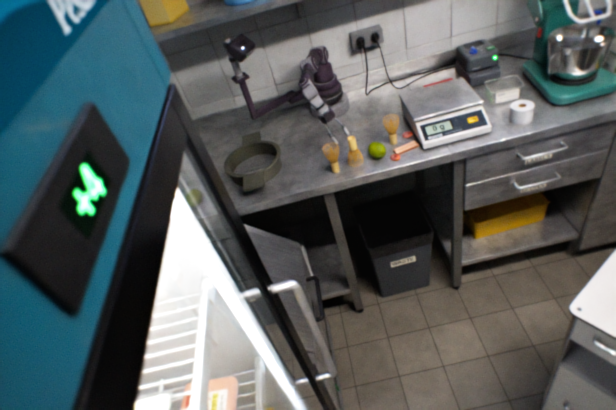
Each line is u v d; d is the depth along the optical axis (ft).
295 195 5.048
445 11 5.908
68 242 0.780
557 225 6.656
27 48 0.833
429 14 5.908
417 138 5.264
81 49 1.043
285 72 6.204
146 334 1.020
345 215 8.314
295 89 6.403
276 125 6.253
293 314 4.454
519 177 5.397
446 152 4.947
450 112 5.102
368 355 6.514
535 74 5.427
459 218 5.826
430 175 7.898
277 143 5.896
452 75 6.154
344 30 5.907
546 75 5.356
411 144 5.151
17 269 0.672
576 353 3.947
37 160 0.783
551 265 6.924
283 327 2.770
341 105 5.947
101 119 1.014
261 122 6.416
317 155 5.479
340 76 6.357
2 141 0.709
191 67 5.981
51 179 0.778
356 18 5.818
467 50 5.727
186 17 5.052
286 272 4.855
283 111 6.507
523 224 6.748
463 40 6.223
